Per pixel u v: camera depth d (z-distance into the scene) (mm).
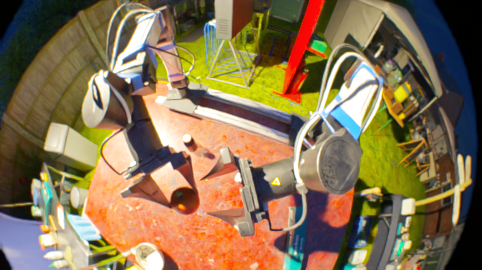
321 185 97
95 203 448
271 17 3247
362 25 937
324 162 99
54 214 245
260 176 169
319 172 98
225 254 420
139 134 166
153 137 180
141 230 435
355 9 918
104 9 729
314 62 2100
